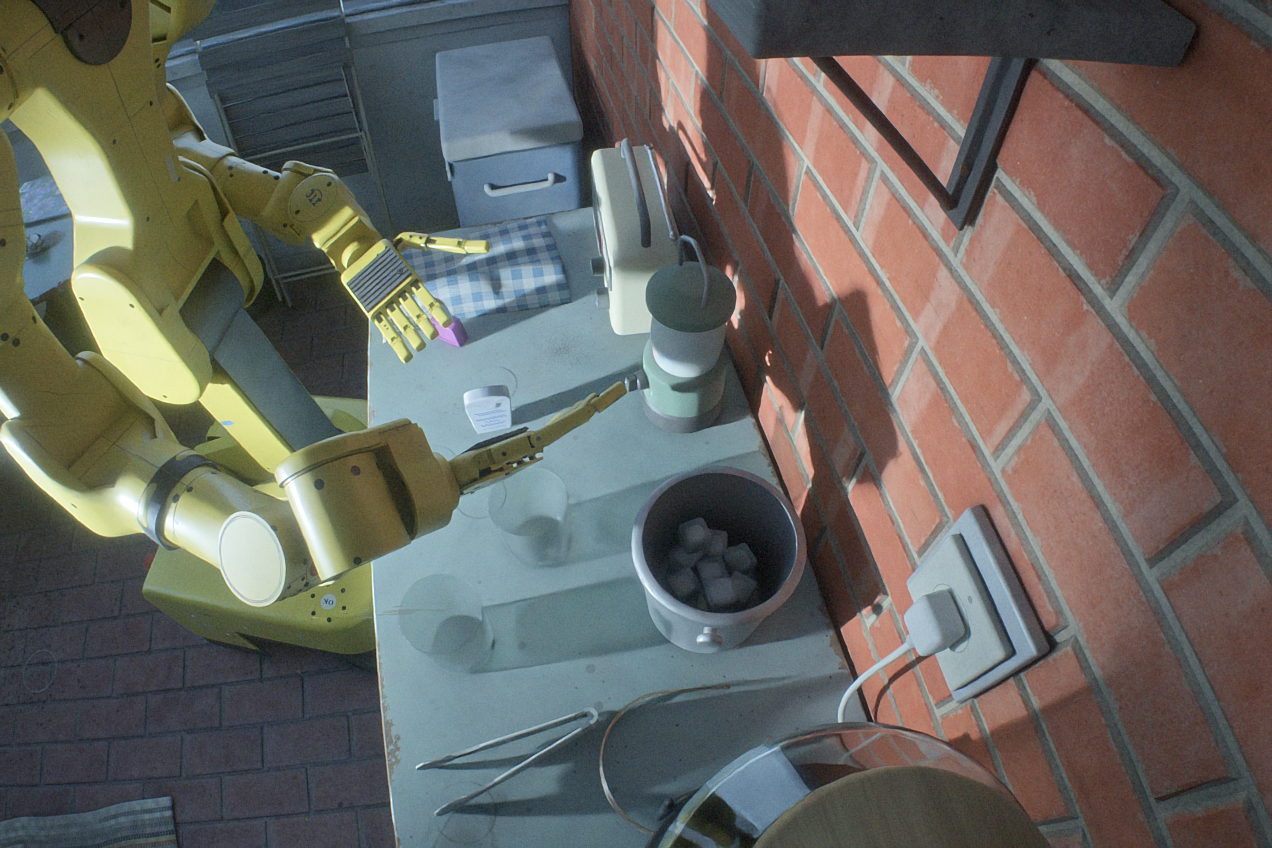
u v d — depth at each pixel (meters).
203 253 0.817
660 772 0.599
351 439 0.495
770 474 0.788
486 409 0.780
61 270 1.223
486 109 1.426
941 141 0.377
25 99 0.472
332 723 1.390
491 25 1.733
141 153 0.639
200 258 0.812
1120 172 0.253
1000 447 0.382
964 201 0.359
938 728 0.501
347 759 1.348
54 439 0.517
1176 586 0.257
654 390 0.775
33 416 0.512
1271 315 0.195
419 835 0.557
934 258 0.413
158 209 0.694
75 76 0.509
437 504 0.533
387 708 0.626
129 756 1.298
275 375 0.999
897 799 0.221
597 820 0.573
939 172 0.386
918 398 0.465
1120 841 0.294
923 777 0.226
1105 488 0.297
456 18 1.673
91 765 1.273
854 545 0.617
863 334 0.529
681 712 0.633
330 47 1.655
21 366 0.498
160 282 0.726
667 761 0.605
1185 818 0.249
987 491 0.400
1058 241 0.305
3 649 1.410
